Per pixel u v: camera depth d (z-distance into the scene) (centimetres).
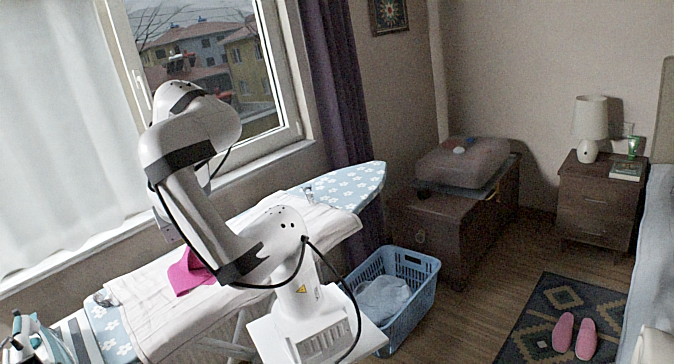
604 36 167.2
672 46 147.6
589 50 175.1
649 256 105.5
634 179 152.3
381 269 212.4
